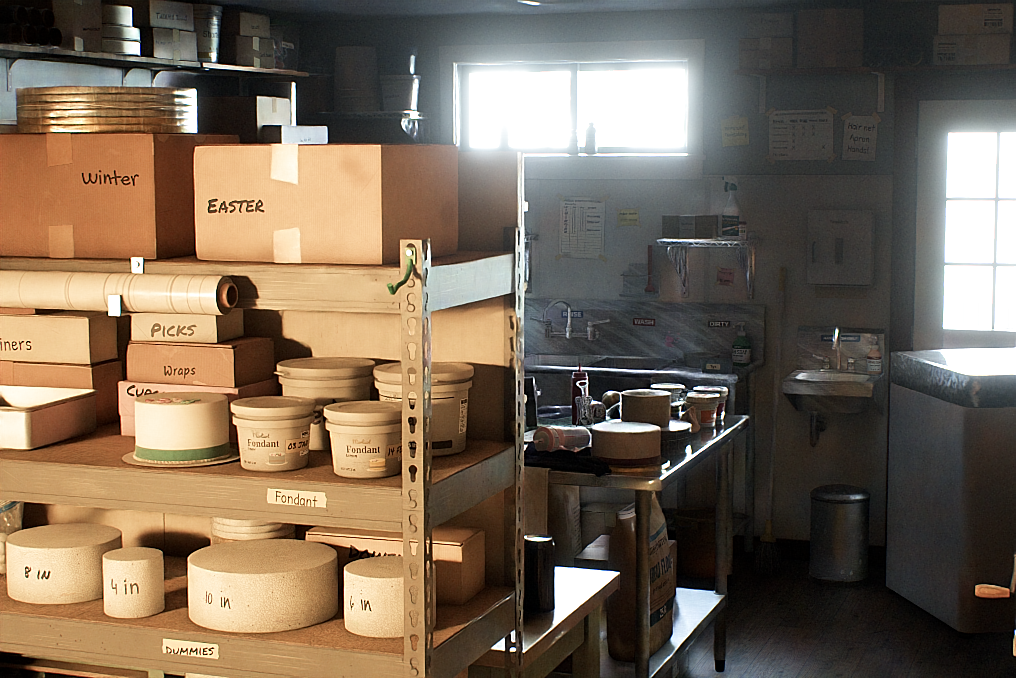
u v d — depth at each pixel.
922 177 7.198
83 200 2.828
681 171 7.539
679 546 7.284
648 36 7.541
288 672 2.731
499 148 7.831
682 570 7.285
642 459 4.884
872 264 7.250
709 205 7.521
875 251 7.294
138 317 3.092
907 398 6.729
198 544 3.304
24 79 6.262
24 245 2.875
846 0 7.056
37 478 2.860
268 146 2.699
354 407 2.745
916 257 7.242
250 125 7.040
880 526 7.410
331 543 3.015
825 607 6.766
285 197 2.697
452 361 3.078
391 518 2.639
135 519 3.348
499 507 3.077
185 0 6.975
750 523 7.503
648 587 4.907
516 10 7.515
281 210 2.702
